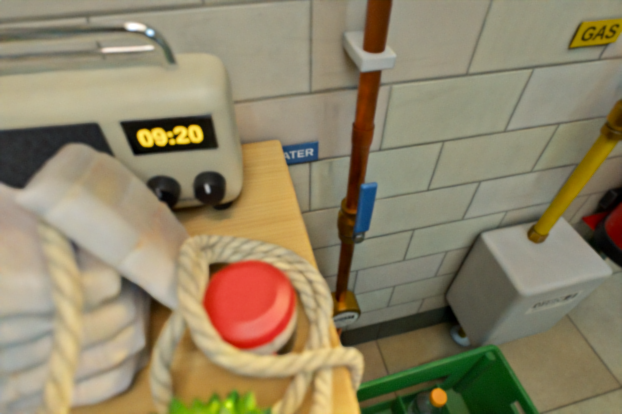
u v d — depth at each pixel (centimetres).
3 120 24.6
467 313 80.3
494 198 65.1
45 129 25.1
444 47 40.7
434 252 74.1
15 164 26.7
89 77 26.1
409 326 101.2
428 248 72.3
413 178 55.7
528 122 52.9
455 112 48.1
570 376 95.7
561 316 76.7
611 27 43.6
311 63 38.3
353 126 39.8
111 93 25.2
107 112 25.3
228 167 30.7
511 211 69.8
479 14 38.8
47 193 18.6
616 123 49.5
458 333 102.8
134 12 31.1
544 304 67.6
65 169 20.5
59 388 16.3
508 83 46.7
